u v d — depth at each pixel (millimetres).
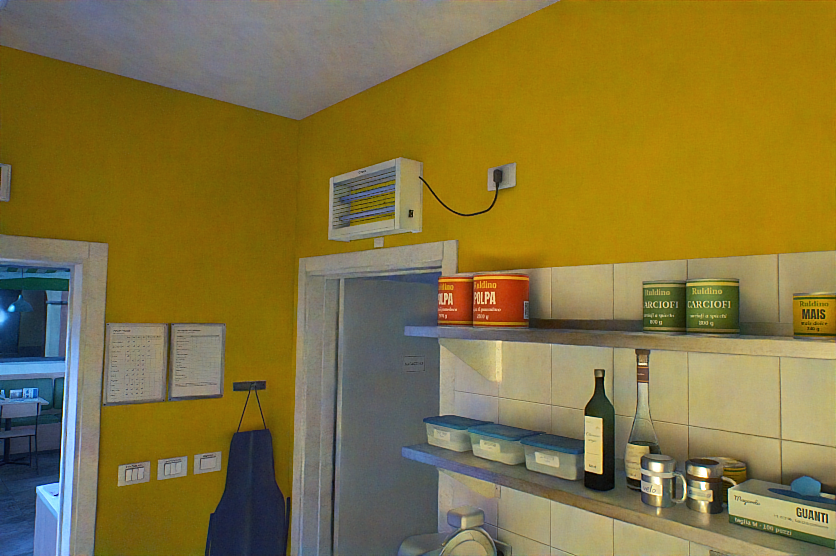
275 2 1855
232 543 2653
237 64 2323
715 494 1232
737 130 1408
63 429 2392
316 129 2848
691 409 1446
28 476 6719
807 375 1267
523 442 1552
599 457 1380
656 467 1271
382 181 2415
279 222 2892
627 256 1604
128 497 2418
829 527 1055
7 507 5658
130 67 2369
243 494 2687
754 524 1144
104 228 2391
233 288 2732
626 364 1579
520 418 1834
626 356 1581
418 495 3163
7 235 2172
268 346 2834
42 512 2777
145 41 2139
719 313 1223
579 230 1721
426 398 3220
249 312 2778
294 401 2877
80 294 2339
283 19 1961
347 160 2636
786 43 1338
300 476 2785
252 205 2804
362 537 2924
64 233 2300
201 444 2615
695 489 1246
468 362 1834
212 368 2651
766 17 1372
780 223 1329
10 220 2189
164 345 2518
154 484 2484
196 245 2628
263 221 2838
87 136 2362
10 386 7870
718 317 1223
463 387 2023
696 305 1249
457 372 2047
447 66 2177
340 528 2845
